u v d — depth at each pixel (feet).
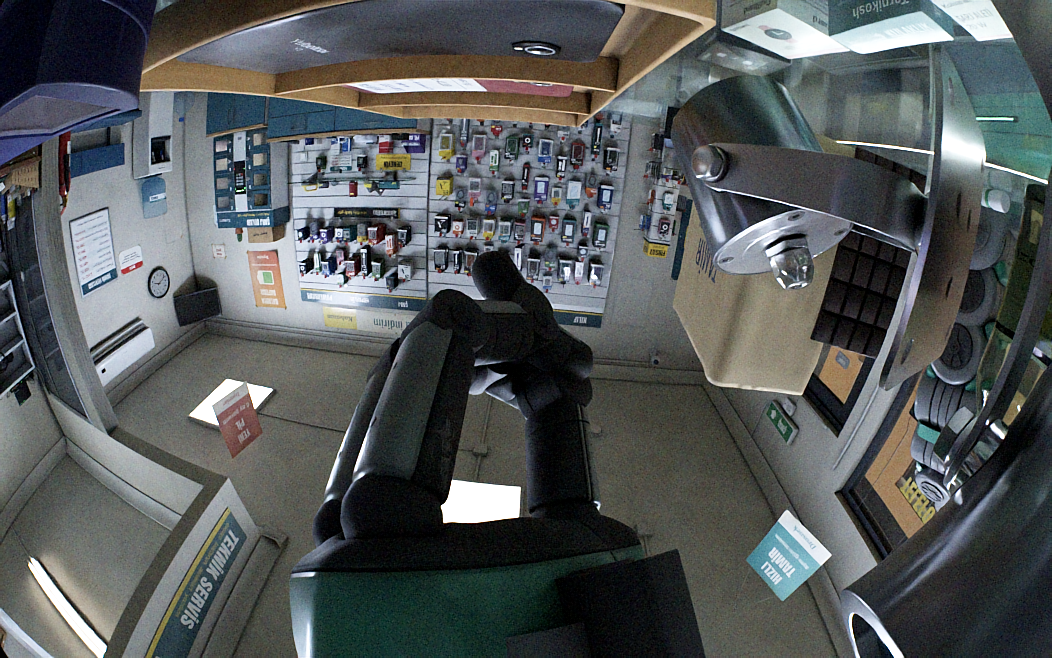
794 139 0.411
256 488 5.998
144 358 7.997
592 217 9.702
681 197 8.632
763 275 0.923
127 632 1.424
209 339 10.644
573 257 10.157
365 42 0.381
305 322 11.101
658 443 8.924
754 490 7.448
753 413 8.840
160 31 0.169
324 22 0.284
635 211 9.671
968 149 0.196
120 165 5.813
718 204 0.483
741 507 7.003
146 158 6.271
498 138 8.871
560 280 9.995
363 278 9.963
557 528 0.251
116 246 6.385
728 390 10.332
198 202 9.264
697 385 11.537
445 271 10.344
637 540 0.290
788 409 7.255
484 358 0.339
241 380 9.023
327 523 0.218
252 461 6.592
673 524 6.656
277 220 9.037
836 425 5.908
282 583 4.407
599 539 0.263
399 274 9.988
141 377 7.737
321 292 10.609
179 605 2.477
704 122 0.487
